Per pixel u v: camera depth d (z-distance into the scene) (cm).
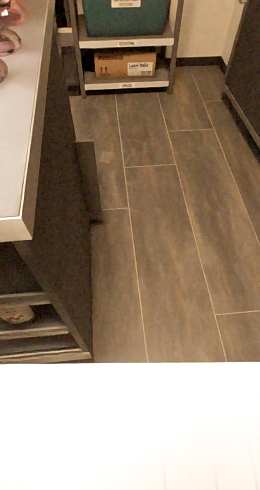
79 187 99.7
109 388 32.6
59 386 32.6
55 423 30.8
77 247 81.1
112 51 179.0
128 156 167.0
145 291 123.0
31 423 30.8
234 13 191.1
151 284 124.7
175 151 169.5
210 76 213.0
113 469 28.8
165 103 194.7
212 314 117.9
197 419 31.0
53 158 55.2
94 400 31.9
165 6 158.9
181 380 33.0
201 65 220.8
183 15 192.5
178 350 110.4
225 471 28.7
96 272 127.6
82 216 102.1
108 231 139.2
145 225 141.2
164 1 156.7
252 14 144.0
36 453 29.4
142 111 189.8
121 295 122.0
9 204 28.8
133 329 114.5
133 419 31.0
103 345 111.2
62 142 68.4
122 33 168.9
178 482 28.3
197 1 186.6
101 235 137.9
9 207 28.6
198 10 190.9
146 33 170.0
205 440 30.1
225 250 134.0
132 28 167.0
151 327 114.9
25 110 37.0
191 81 209.3
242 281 125.7
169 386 32.7
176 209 146.6
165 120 185.0
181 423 30.8
